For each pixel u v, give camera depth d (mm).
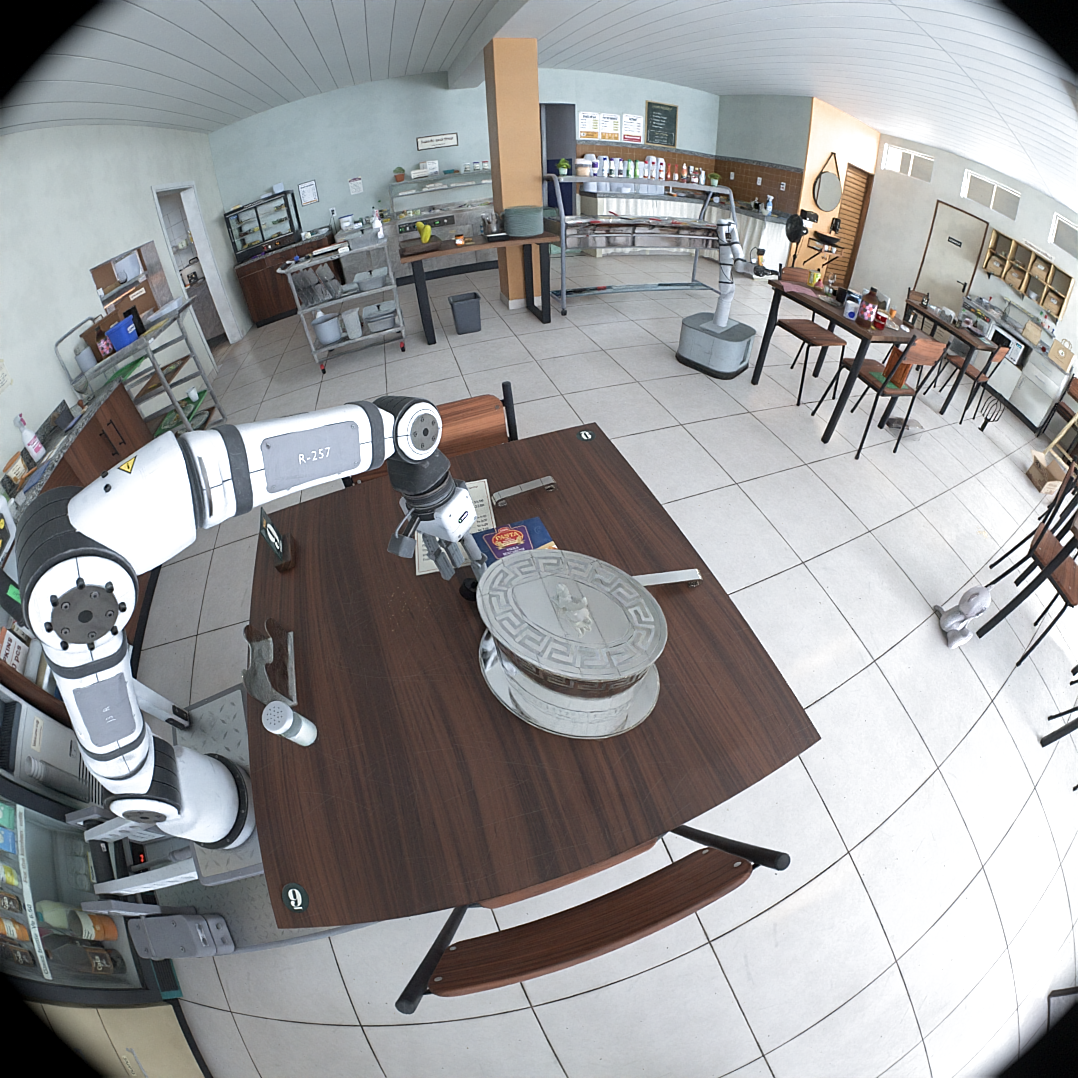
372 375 2767
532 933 372
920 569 1532
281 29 864
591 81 3346
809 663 1302
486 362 2780
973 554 1567
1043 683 1023
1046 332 2129
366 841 415
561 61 2809
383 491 829
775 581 1540
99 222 1148
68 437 969
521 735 516
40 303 848
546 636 410
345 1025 537
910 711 1121
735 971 673
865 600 1452
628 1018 611
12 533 222
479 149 3835
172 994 365
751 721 510
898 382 1782
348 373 2831
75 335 1224
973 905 548
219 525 1829
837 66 1395
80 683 183
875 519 1746
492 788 470
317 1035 484
